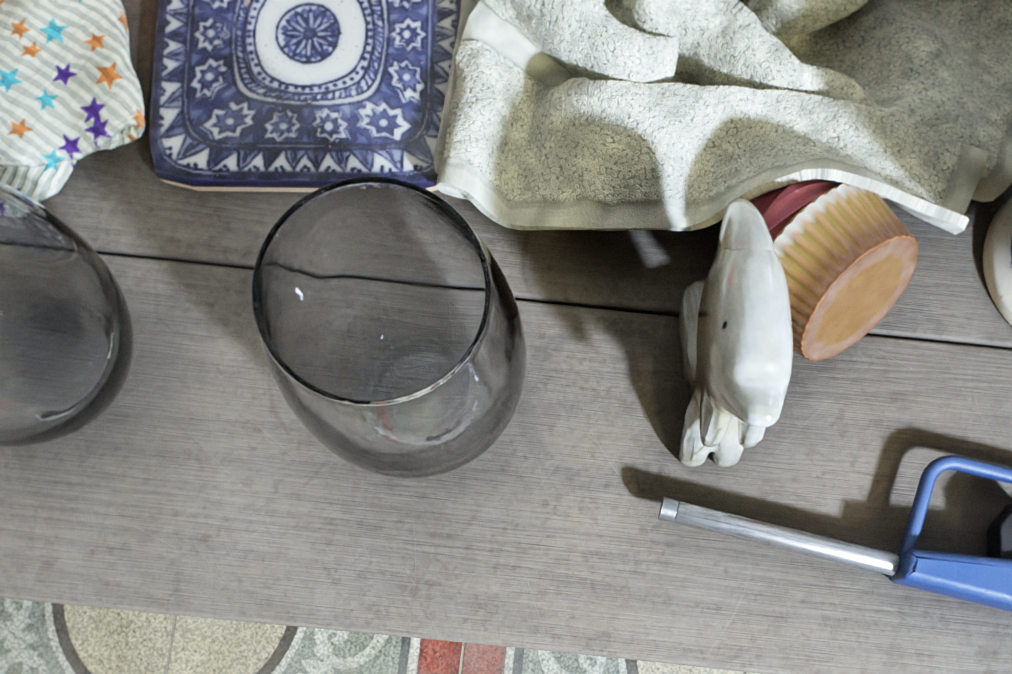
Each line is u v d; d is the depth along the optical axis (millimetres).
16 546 372
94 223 387
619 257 390
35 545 372
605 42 353
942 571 356
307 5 389
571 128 364
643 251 391
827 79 365
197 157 380
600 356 385
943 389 387
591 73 369
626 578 375
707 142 365
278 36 387
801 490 380
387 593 372
